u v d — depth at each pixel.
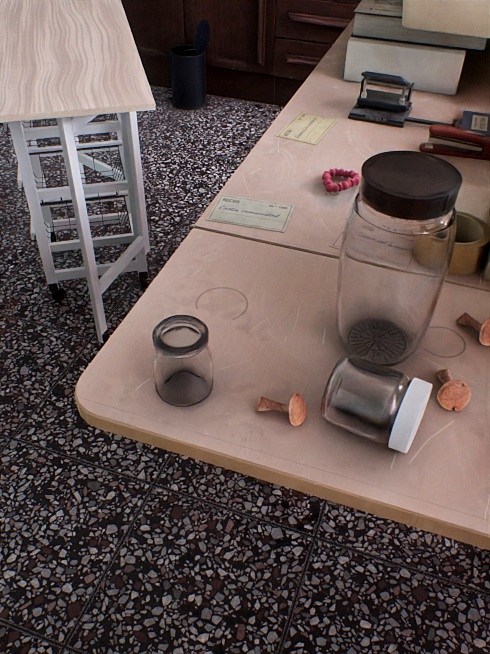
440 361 0.807
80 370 1.825
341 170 1.138
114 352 0.812
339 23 2.811
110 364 0.796
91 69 1.522
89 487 1.537
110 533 1.448
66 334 1.937
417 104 1.395
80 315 2.002
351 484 0.671
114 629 1.290
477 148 1.206
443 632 1.294
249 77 3.169
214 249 0.980
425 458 0.696
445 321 0.863
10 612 1.312
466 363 0.805
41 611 1.315
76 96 1.402
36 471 1.569
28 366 1.834
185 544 1.430
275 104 3.211
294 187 1.122
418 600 1.343
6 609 1.317
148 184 2.611
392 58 1.425
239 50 3.065
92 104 1.372
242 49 3.057
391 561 1.407
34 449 1.618
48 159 2.757
